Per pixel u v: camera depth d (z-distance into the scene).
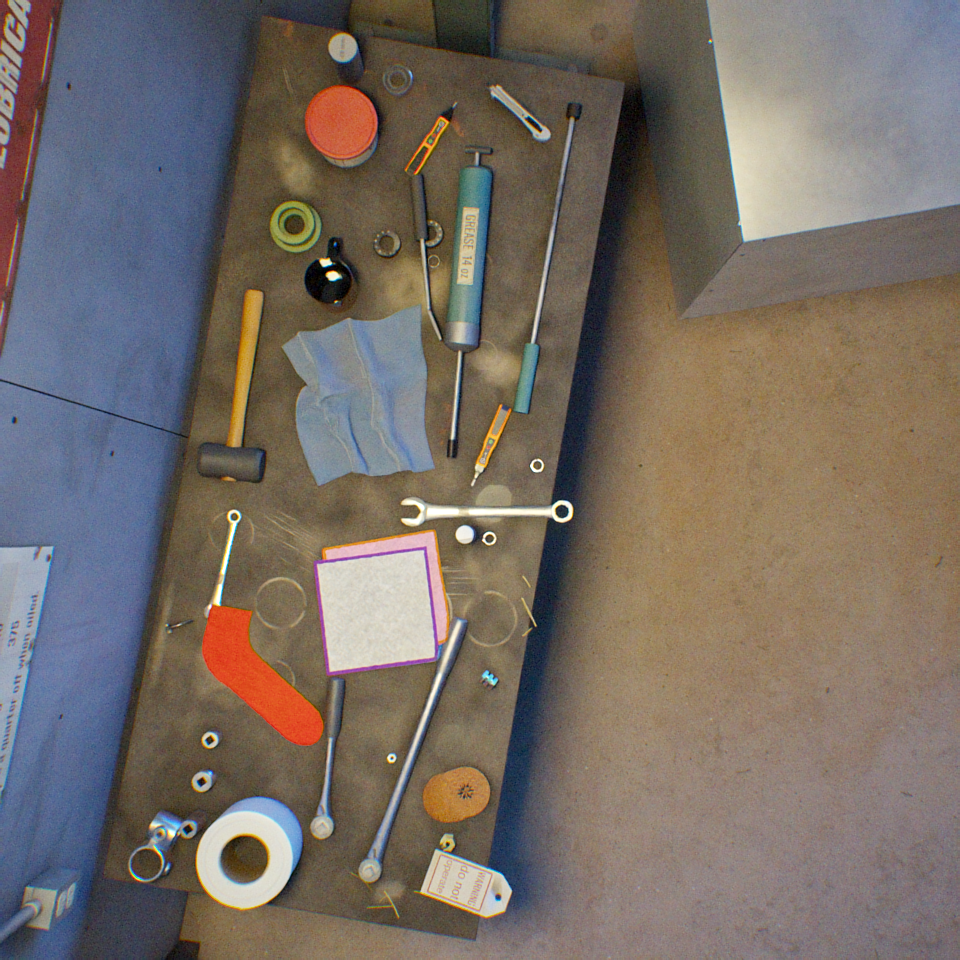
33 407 1.546
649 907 3.059
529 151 2.219
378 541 2.191
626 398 3.105
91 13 1.531
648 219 3.121
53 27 1.425
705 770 3.071
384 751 2.181
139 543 2.092
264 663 2.184
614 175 3.126
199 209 2.106
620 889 3.061
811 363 3.107
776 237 2.284
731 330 3.111
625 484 3.097
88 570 1.859
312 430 2.200
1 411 1.456
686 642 3.083
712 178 2.461
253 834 2.070
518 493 2.197
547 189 2.216
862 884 3.061
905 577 3.087
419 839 2.175
